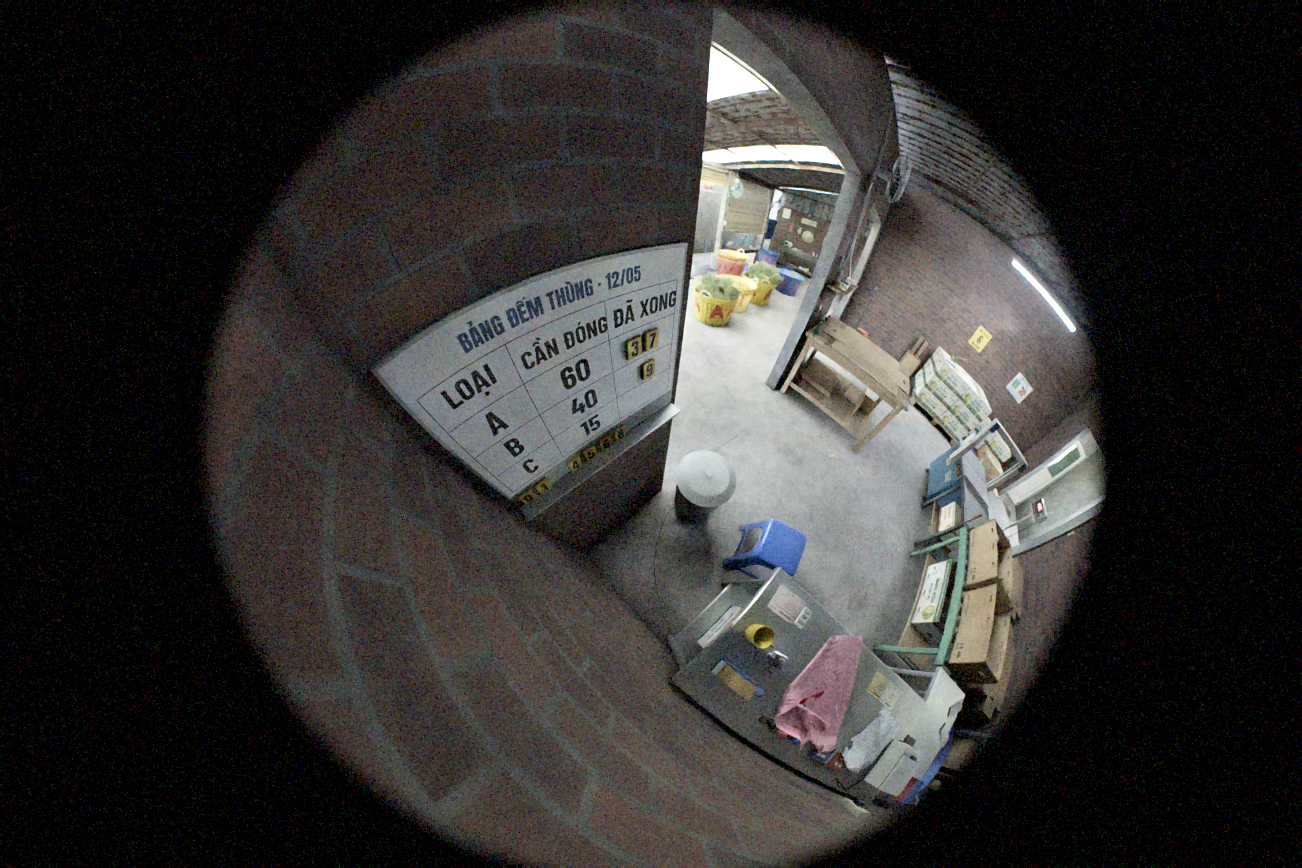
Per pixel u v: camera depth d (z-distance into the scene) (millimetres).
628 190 291
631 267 415
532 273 311
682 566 1499
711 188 4542
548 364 449
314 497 72
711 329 3166
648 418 894
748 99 734
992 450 1573
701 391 2428
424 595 149
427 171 95
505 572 365
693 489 1313
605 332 496
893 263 2154
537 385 463
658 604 1352
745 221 4608
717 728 430
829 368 2420
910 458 2001
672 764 171
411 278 180
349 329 144
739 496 1793
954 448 1460
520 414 477
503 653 190
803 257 5158
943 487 1399
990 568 465
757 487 1836
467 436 404
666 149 249
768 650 610
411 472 258
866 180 671
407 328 218
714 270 4958
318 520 69
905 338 2714
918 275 1906
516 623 269
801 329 1833
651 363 668
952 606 592
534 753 87
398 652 76
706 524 1669
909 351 2747
